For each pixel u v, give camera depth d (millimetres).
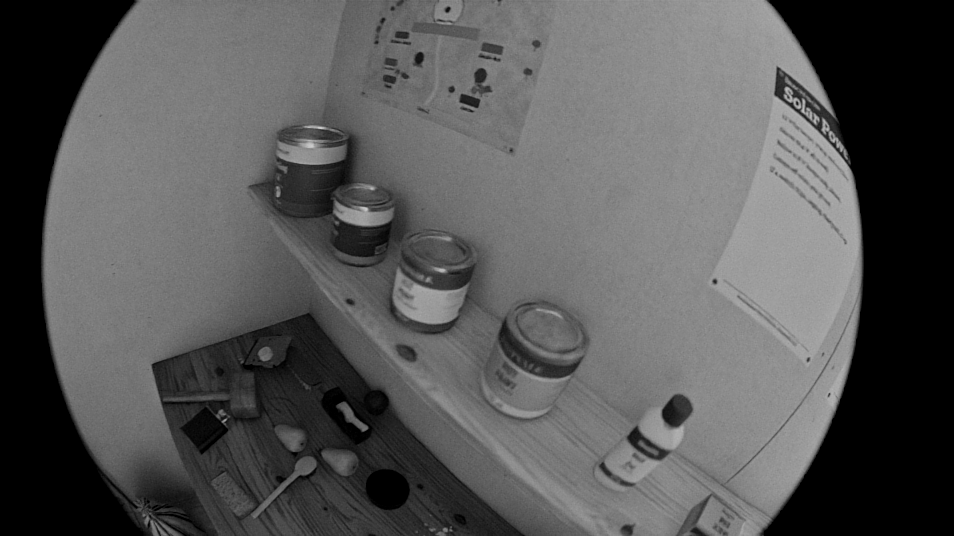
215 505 539
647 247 411
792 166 244
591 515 321
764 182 281
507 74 487
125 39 333
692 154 342
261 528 545
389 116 688
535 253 532
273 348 950
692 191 354
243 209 841
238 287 939
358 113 758
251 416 784
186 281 796
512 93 491
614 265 449
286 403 870
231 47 587
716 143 316
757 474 299
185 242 749
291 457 740
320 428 839
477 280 624
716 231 342
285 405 864
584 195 457
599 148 426
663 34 315
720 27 253
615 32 359
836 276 209
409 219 713
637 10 325
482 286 620
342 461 718
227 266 881
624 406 472
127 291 649
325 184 725
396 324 539
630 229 423
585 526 309
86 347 547
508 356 407
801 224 250
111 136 452
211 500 545
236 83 651
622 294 448
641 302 431
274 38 651
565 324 438
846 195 174
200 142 661
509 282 578
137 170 557
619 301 453
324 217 763
